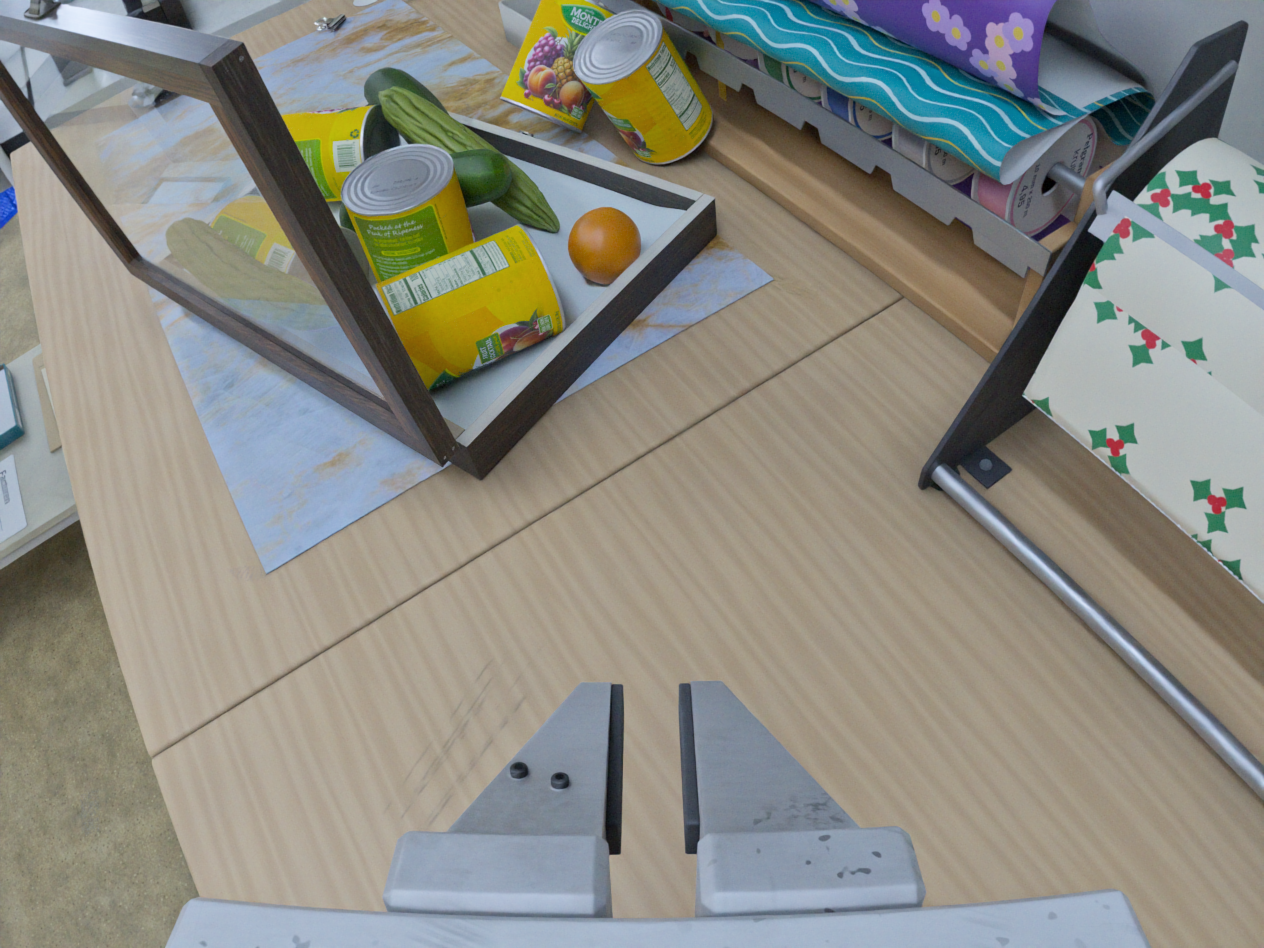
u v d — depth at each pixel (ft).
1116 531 1.569
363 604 1.671
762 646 1.530
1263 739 1.306
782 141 2.293
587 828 0.369
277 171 1.085
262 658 1.626
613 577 1.644
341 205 2.132
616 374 1.933
